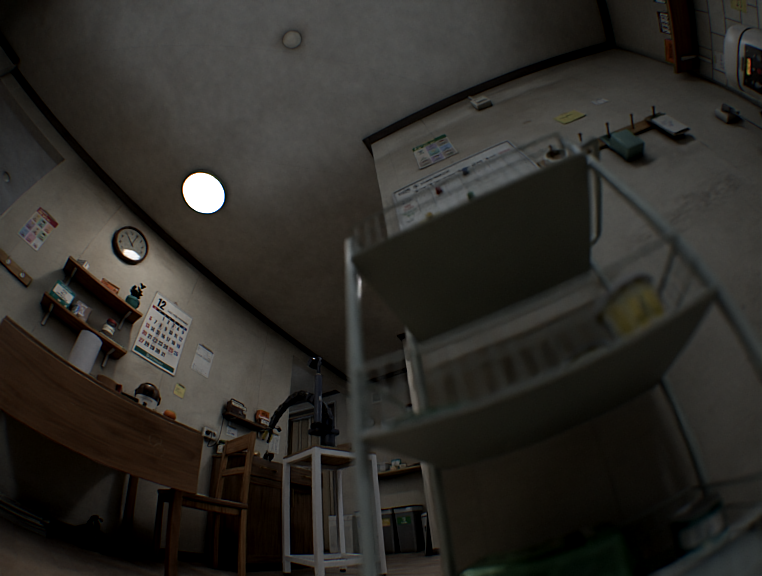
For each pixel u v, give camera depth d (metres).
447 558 0.380
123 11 0.921
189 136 1.658
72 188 1.398
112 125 1.443
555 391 0.272
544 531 0.386
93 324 1.371
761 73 0.254
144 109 1.441
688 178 0.592
